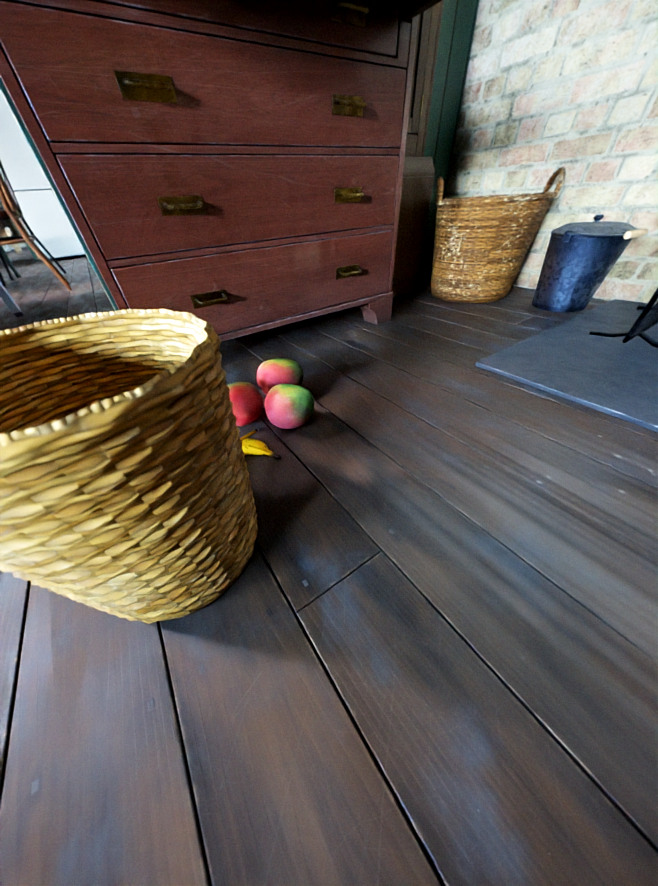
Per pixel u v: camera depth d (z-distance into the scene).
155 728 0.281
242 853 0.223
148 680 0.310
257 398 0.637
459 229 1.127
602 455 0.526
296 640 0.331
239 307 0.817
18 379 0.301
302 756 0.261
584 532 0.413
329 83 0.663
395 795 0.248
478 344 0.938
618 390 0.664
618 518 0.427
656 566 0.371
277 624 0.344
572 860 0.213
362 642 0.325
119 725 0.284
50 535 0.183
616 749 0.253
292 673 0.308
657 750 0.252
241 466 0.328
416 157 1.154
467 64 1.259
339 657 0.316
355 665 0.310
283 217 0.757
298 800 0.242
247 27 0.551
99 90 0.496
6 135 3.025
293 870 0.217
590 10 0.958
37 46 0.444
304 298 0.913
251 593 0.374
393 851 0.220
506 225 1.062
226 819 0.236
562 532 0.415
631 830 0.221
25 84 0.455
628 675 0.291
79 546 0.204
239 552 0.355
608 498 0.454
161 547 0.247
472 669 0.301
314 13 0.590
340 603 0.358
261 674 0.308
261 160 0.669
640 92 0.945
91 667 0.322
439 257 1.261
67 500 0.175
